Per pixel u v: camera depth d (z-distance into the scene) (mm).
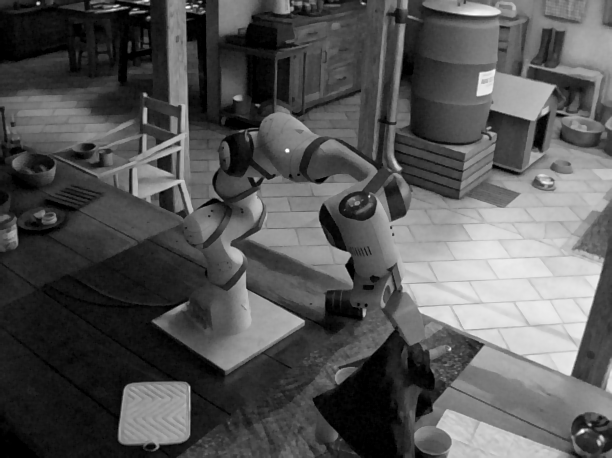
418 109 4743
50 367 1827
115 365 1854
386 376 1386
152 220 2658
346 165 1401
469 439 1656
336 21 6125
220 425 1671
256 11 5880
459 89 4521
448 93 4547
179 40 3802
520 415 1735
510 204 4757
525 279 3866
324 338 2012
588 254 4144
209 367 1869
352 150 1391
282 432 1659
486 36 4399
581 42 6492
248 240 2517
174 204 4203
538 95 5063
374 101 4763
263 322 2038
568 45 6587
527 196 4891
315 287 2254
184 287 2221
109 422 1656
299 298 2193
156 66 3863
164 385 1783
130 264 2332
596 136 5841
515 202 4790
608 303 2651
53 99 6501
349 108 6512
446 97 4563
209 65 5797
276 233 4242
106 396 1740
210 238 1799
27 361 1842
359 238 1187
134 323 2032
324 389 1808
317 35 5958
